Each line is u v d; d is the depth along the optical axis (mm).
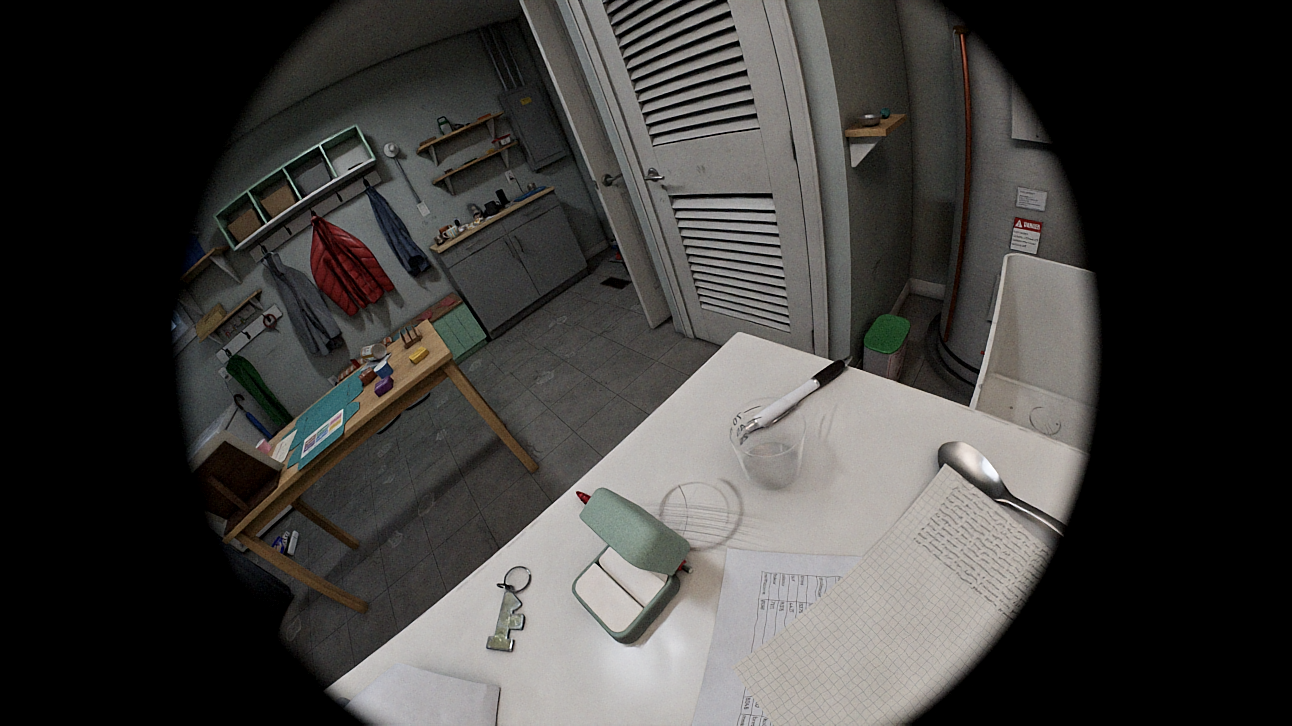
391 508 1785
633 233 1996
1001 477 199
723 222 1424
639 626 210
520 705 192
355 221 2359
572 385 2144
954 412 256
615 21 1093
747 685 168
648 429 369
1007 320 594
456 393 2538
